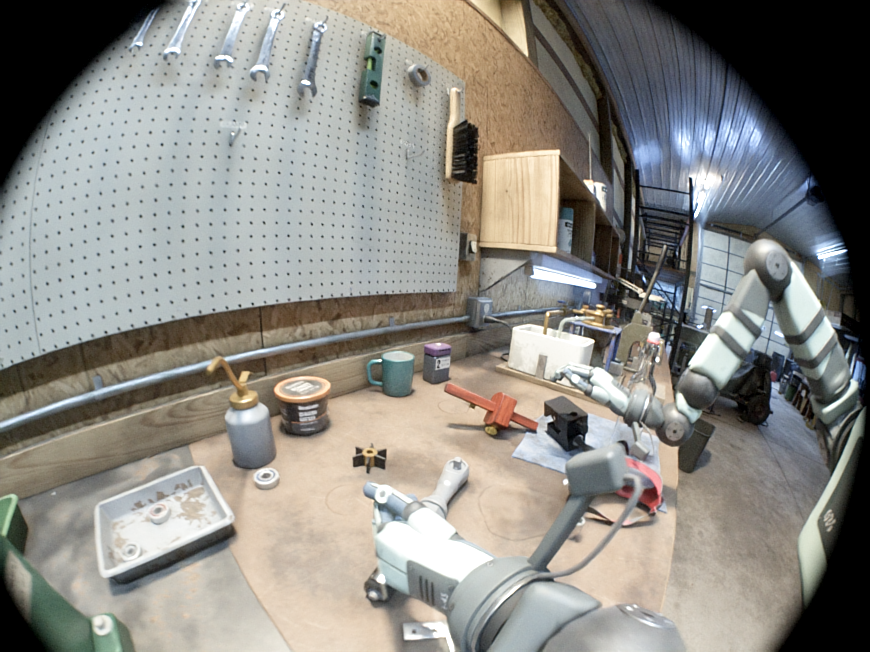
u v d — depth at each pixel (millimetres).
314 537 339
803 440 1842
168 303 392
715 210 4909
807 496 992
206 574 254
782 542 786
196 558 270
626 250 4369
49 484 259
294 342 629
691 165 3277
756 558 810
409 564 166
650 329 985
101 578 186
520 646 94
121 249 301
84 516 254
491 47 692
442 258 842
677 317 7895
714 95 1203
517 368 923
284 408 539
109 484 334
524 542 342
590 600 95
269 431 465
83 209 222
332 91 434
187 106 269
